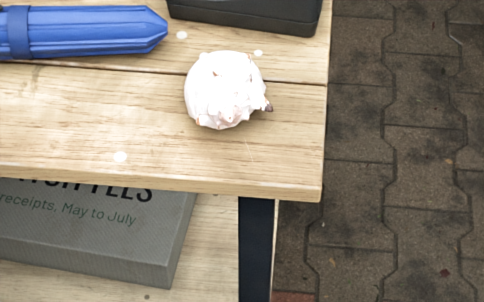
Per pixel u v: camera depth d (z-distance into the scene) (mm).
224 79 804
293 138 837
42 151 829
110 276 1368
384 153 1817
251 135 839
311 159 822
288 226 1718
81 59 896
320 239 1700
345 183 1774
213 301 1355
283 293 1633
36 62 897
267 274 1003
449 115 1873
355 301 1624
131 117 852
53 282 1376
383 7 2060
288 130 842
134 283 1370
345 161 1808
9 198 1376
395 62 1961
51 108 859
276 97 866
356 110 1883
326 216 1730
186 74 888
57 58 897
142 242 1329
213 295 1361
